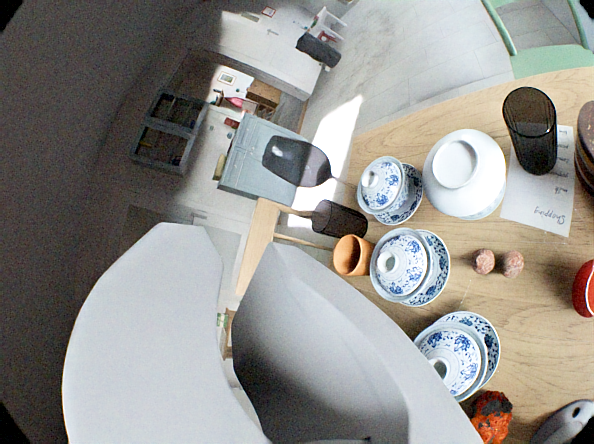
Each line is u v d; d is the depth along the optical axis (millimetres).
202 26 2089
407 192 308
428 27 1151
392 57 1532
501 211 200
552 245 127
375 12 1947
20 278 544
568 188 112
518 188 181
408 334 274
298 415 52
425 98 1166
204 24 2090
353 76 2069
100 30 701
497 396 113
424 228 307
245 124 2247
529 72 279
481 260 192
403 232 269
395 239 266
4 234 385
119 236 1869
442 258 254
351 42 2332
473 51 805
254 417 1864
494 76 700
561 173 121
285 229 2551
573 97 81
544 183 145
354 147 524
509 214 189
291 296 60
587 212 84
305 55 2843
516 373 114
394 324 52
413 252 236
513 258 156
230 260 2529
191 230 61
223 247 2492
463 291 223
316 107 2731
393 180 296
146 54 1725
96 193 1718
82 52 668
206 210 2371
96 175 1710
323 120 2433
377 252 301
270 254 79
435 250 269
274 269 72
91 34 633
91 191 1682
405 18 1417
